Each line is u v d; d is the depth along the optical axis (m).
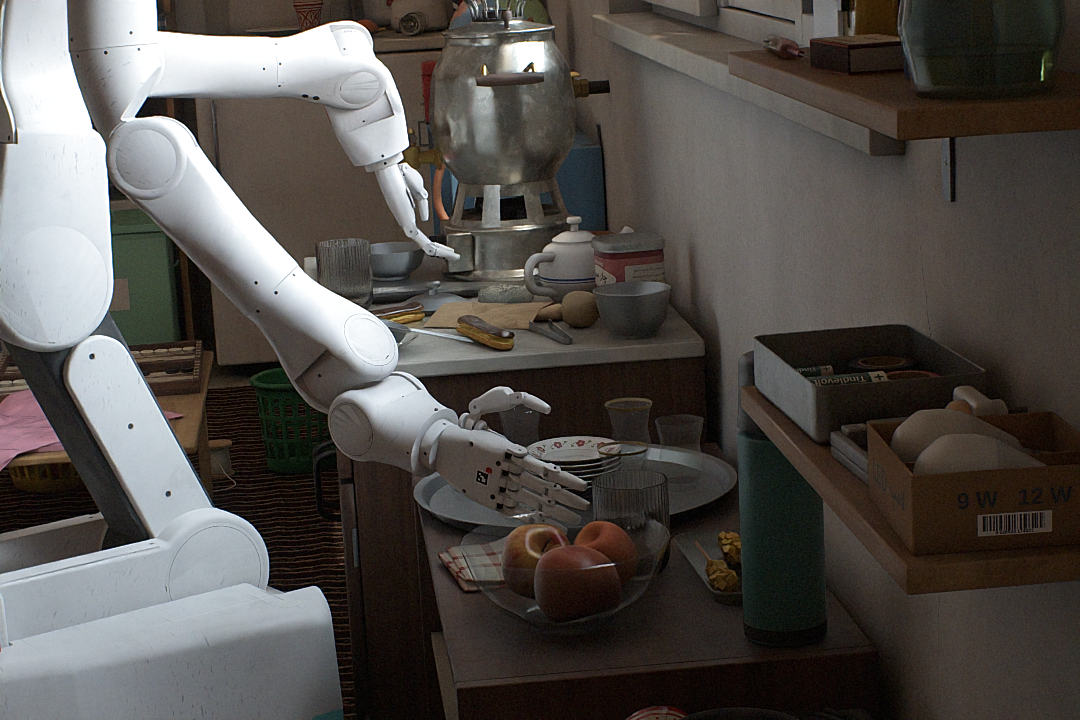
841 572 2.223
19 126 2.485
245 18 6.101
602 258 2.934
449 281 3.315
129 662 2.500
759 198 2.495
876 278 1.993
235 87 2.878
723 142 2.689
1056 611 1.555
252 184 5.596
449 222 3.355
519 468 2.310
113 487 2.665
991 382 1.668
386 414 2.356
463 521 2.428
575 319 2.911
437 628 2.777
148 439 2.666
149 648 2.514
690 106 2.904
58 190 2.518
